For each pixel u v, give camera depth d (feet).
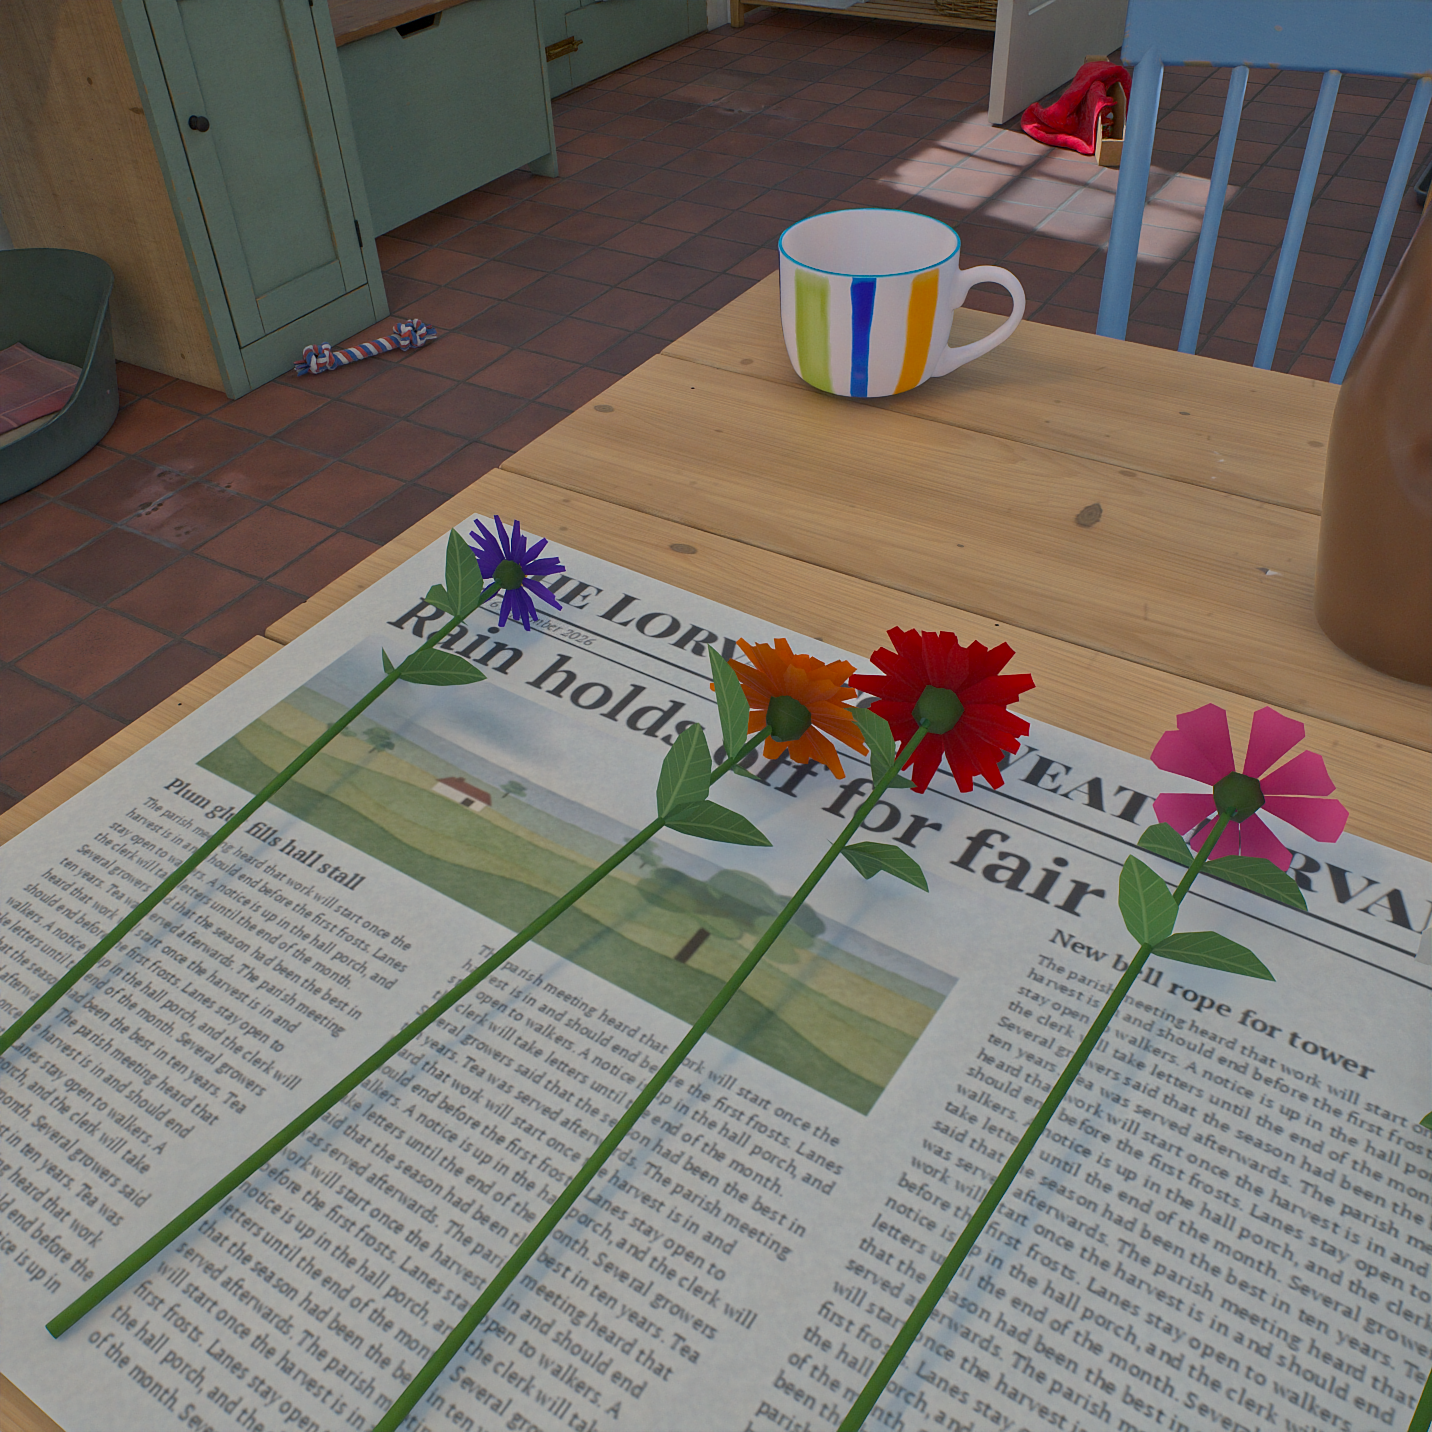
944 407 2.529
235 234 7.712
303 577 6.612
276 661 1.968
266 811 1.734
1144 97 3.370
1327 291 8.735
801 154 11.106
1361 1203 1.276
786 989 1.490
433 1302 1.232
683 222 10.037
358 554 6.752
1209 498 2.257
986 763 1.652
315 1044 1.456
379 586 2.100
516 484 2.367
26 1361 1.208
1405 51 3.172
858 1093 1.383
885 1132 1.347
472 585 1.894
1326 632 1.942
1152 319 8.505
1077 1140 1.334
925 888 1.572
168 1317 1.232
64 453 7.427
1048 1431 1.129
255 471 7.421
